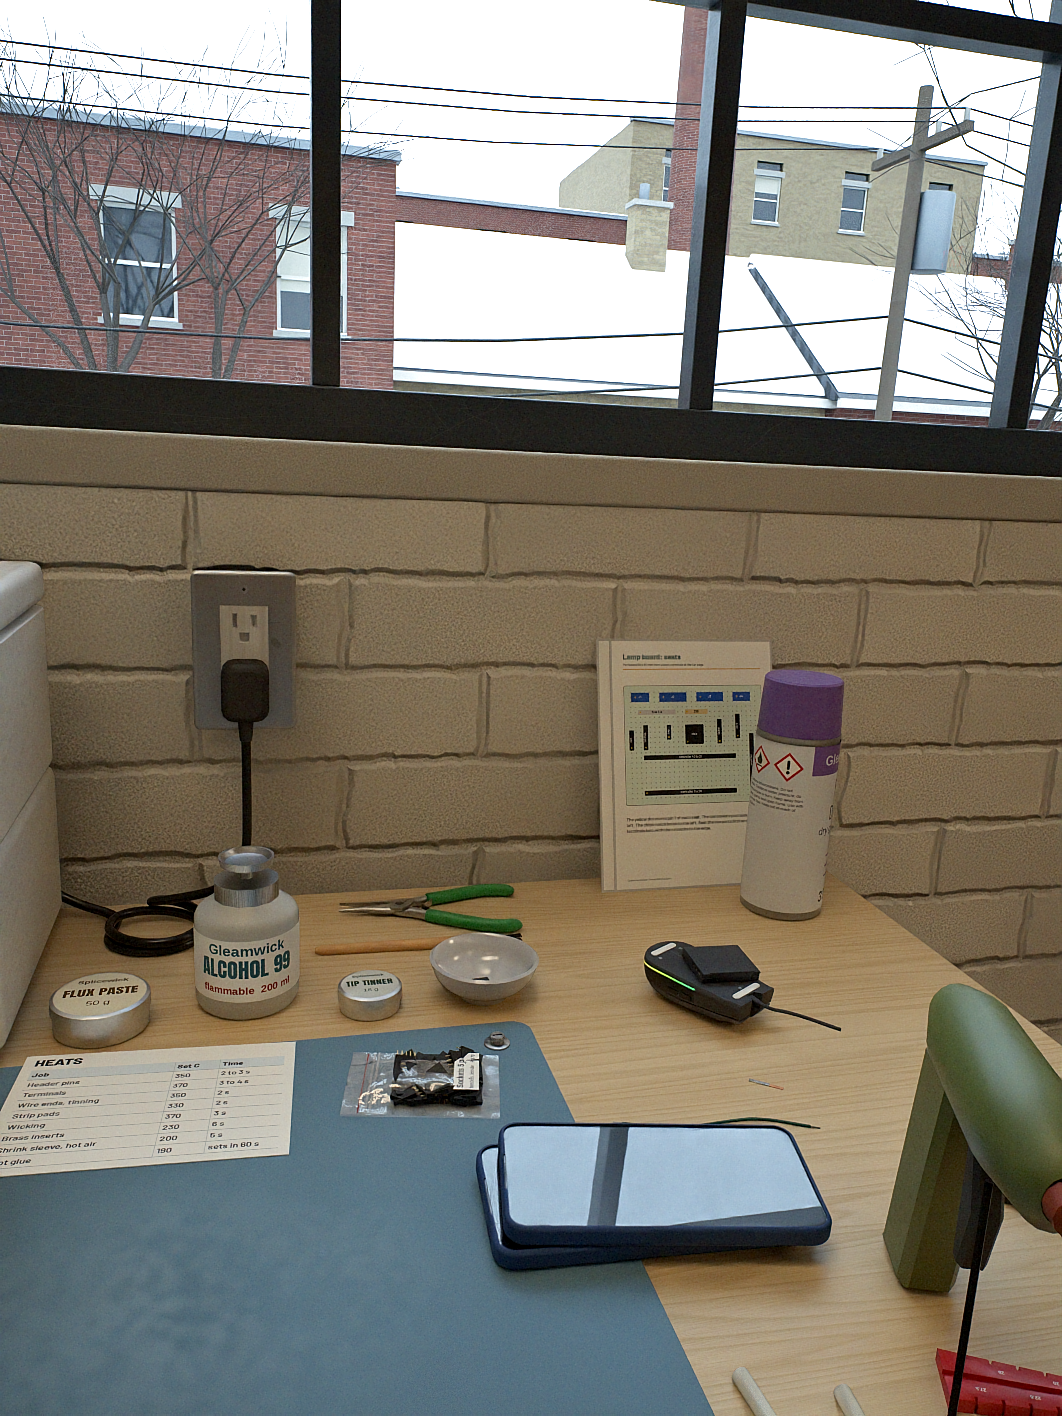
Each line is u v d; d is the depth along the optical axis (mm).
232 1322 433
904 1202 466
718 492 880
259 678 750
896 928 840
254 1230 484
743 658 918
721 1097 605
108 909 786
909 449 1147
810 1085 621
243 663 750
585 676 892
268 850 676
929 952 801
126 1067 602
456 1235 486
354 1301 446
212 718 773
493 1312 444
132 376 943
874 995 731
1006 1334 450
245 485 787
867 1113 597
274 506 798
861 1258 488
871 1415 408
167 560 788
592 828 927
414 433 1015
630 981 733
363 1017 664
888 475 915
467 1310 445
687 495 874
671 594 893
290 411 982
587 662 889
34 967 678
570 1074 620
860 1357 434
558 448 1052
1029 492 953
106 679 797
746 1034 673
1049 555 976
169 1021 655
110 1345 420
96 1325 429
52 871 741
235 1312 438
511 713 883
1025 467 1187
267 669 769
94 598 782
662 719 897
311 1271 461
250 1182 514
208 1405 396
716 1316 451
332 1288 453
